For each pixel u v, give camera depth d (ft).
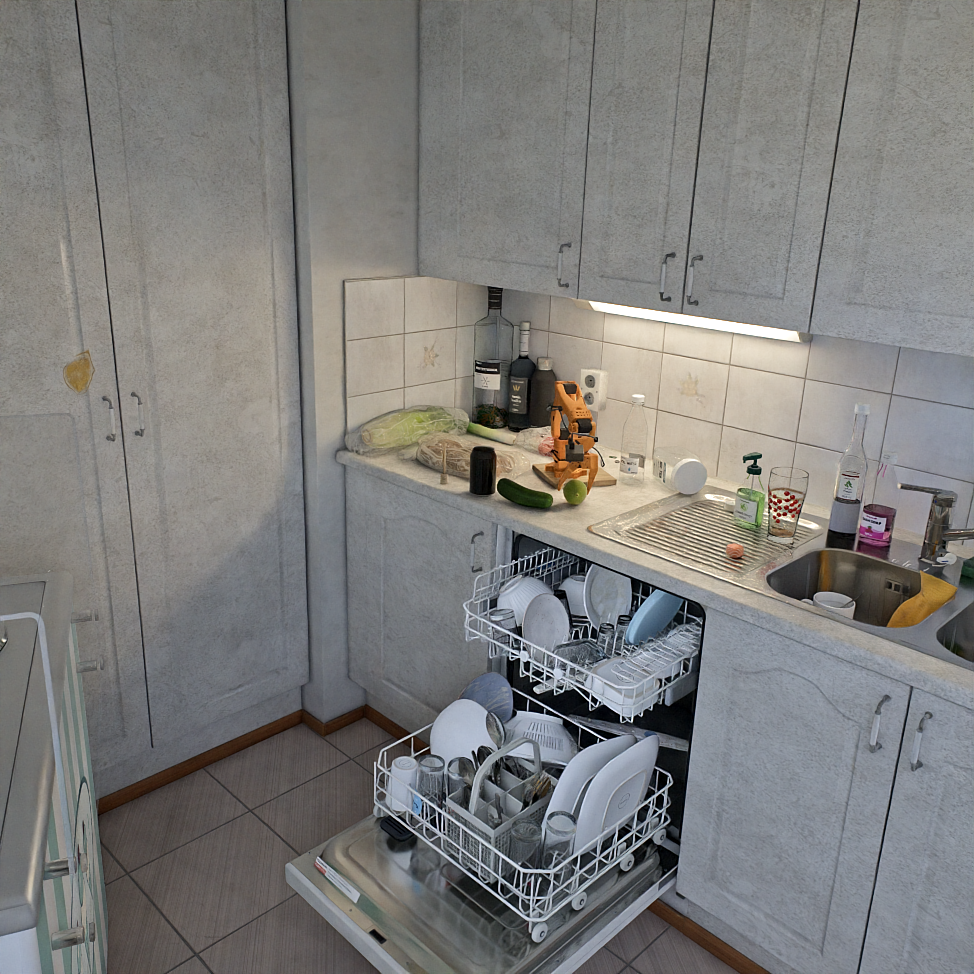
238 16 7.145
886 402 6.943
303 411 8.446
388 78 7.994
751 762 6.073
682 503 7.538
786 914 6.130
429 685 8.434
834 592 6.446
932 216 5.453
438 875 6.476
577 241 7.314
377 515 8.467
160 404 7.462
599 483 7.829
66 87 6.423
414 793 6.463
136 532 7.592
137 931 6.973
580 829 6.225
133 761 8.309
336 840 6.767
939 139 5.348
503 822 6.250
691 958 6.882
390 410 8.899
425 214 8.513
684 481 7.591
